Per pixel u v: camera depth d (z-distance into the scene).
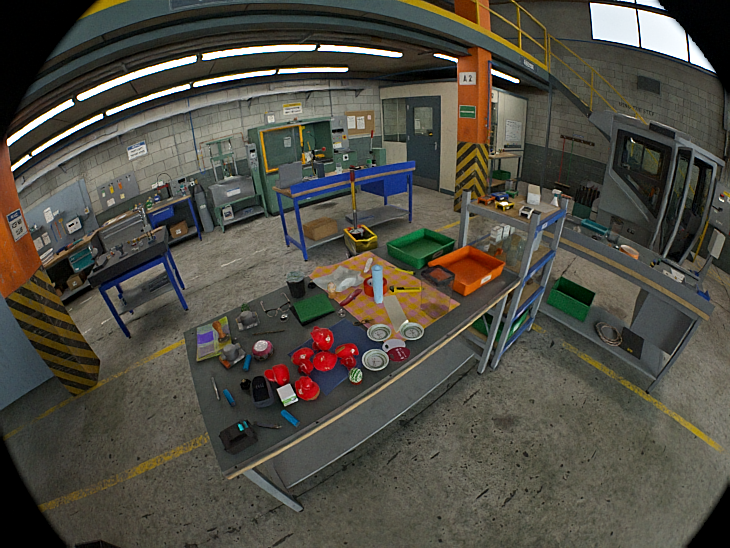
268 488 0.861
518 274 1.506
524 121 5.903
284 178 3.042
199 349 1.031
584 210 4.296
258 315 1.241
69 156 2.158
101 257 2.100
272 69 3.541
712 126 1.944
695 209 1.892
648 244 2.402
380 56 3.769
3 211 0.635
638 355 1.568
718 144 2.001
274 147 4.892
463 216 1.635
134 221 3.349
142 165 3.395
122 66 1.125
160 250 2.188
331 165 5.138
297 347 1.067
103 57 0.823
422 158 5.678
